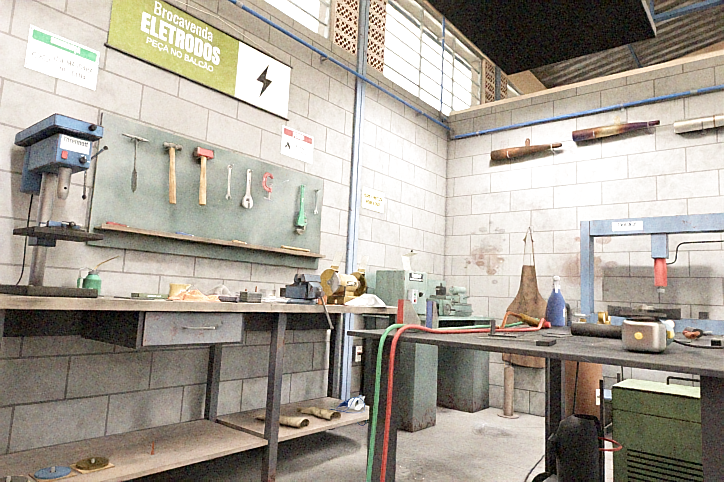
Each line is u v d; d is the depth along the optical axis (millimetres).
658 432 2049
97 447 2169
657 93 3951
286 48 3427
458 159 5035
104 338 2092
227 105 3027
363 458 2877
